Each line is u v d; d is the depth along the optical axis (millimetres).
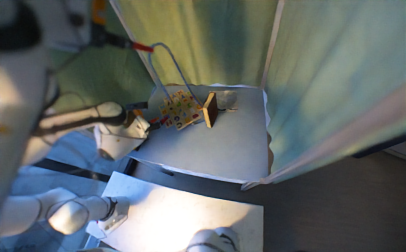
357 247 721
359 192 917
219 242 284
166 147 671
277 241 852
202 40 647
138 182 750
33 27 117
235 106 759
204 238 281
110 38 225
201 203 637
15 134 132
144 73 880
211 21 570
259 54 648
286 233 871
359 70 158
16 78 121
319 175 1072
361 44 148
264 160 552
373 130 111
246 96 801
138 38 690
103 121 339
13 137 129
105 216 529
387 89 112
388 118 92
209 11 533
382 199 846
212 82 902
